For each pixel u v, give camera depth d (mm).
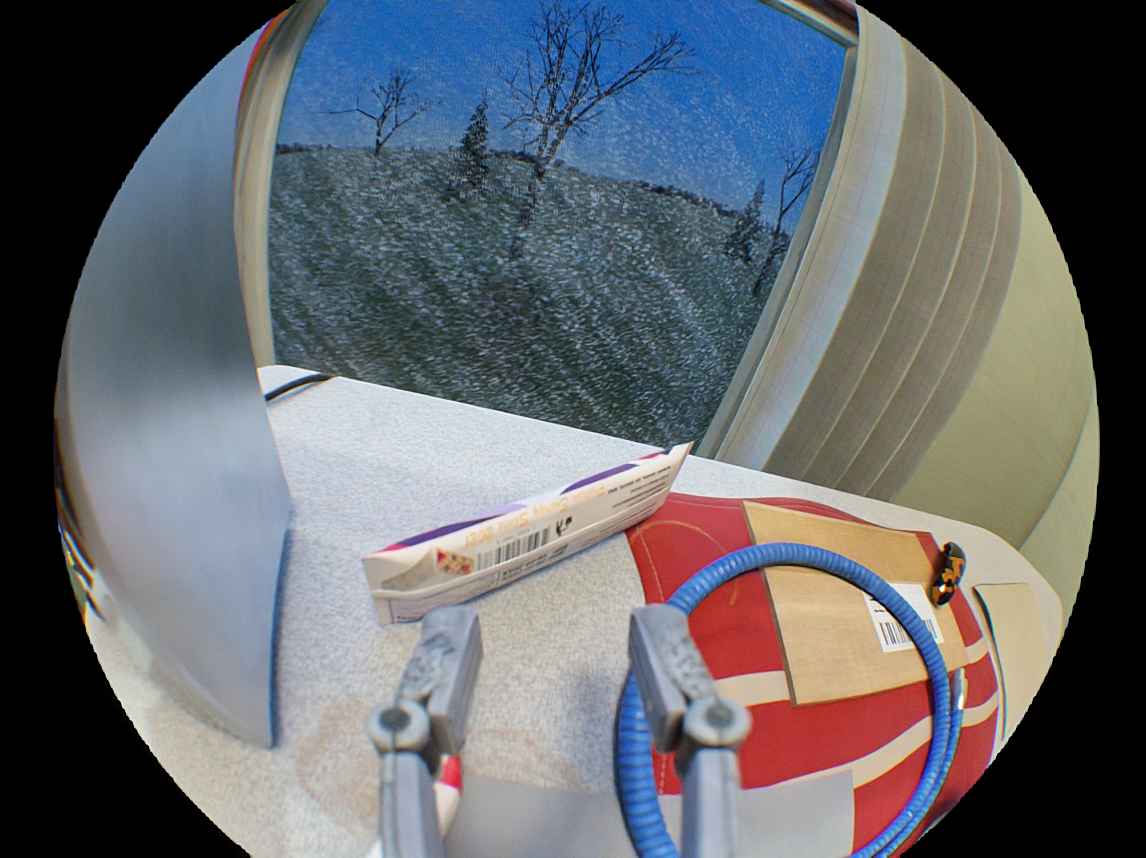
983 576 238
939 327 261
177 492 57
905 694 143
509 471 216
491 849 79
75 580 197
